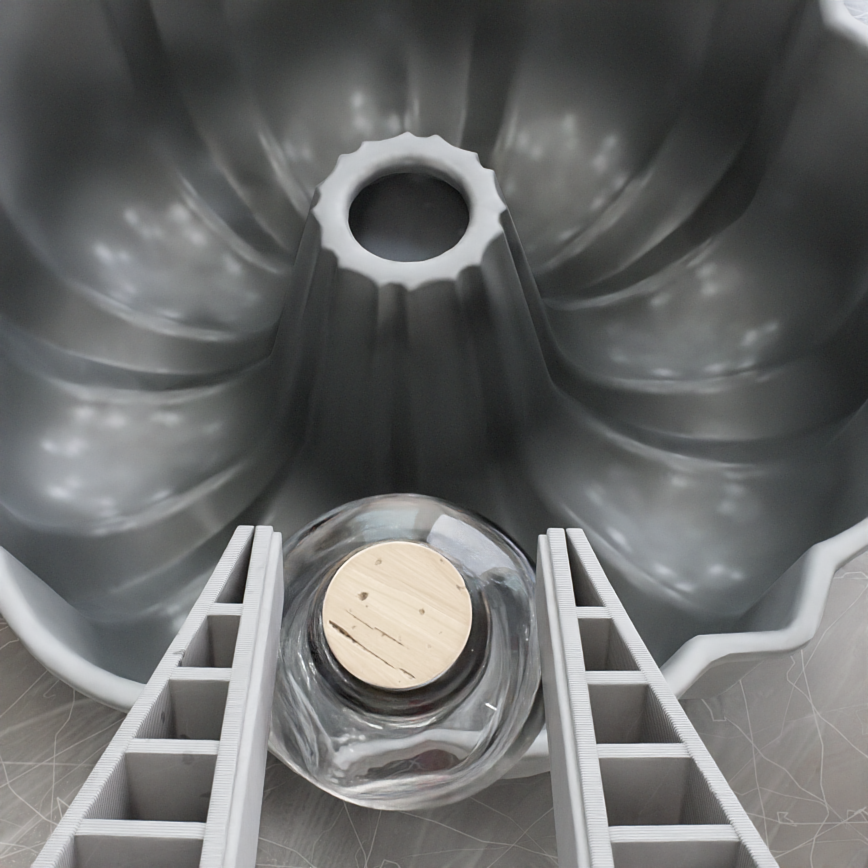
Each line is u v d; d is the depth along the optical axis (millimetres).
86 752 431
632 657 174
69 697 437
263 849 418
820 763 424
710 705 432
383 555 175
